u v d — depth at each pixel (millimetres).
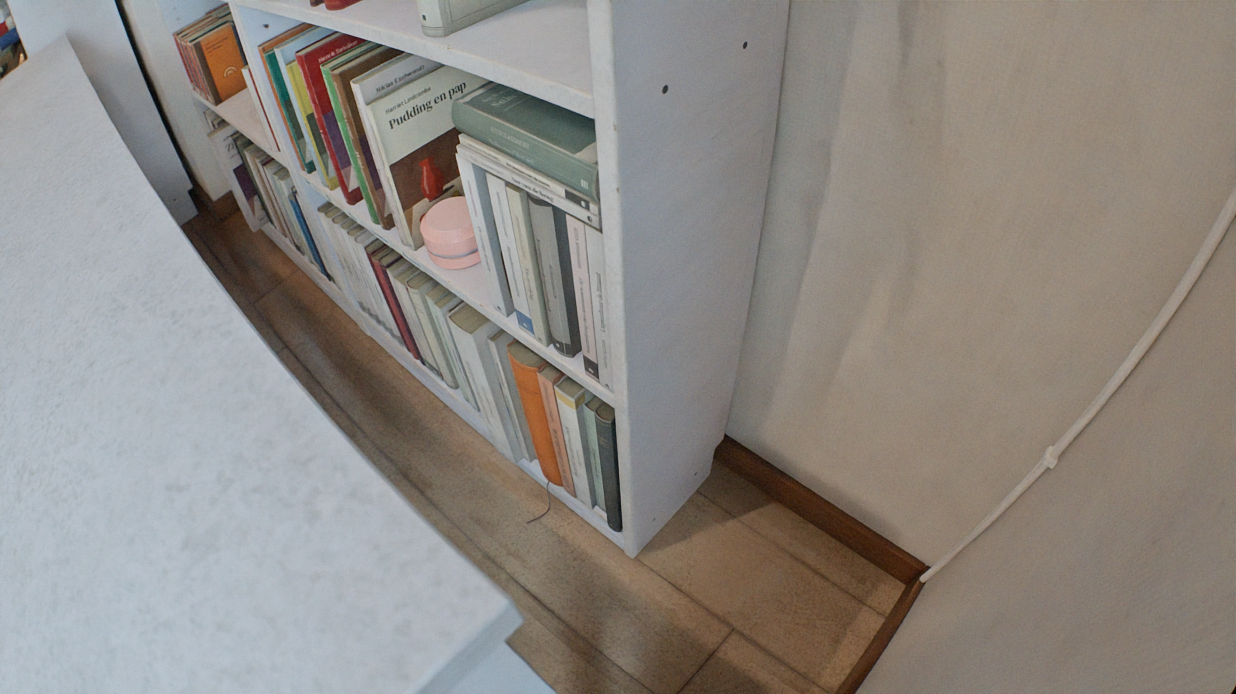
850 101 505
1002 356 544
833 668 816
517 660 274
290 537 210
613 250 465
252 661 177
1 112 661
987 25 368
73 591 185
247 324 282
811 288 686
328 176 877
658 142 425
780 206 644
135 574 195
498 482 1055
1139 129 320
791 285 706
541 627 890
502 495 1039
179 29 1147
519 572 950
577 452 799
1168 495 239
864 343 678
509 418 895
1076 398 497
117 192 385
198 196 1699
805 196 612
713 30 402
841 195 579
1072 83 344
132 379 262
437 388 1129
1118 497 315
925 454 709
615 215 437
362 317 1214
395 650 184
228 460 232
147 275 314
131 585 191
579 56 416
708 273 605
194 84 1222
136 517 212
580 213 478
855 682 734
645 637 874
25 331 292
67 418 246
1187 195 313
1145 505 265
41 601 179
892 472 775
